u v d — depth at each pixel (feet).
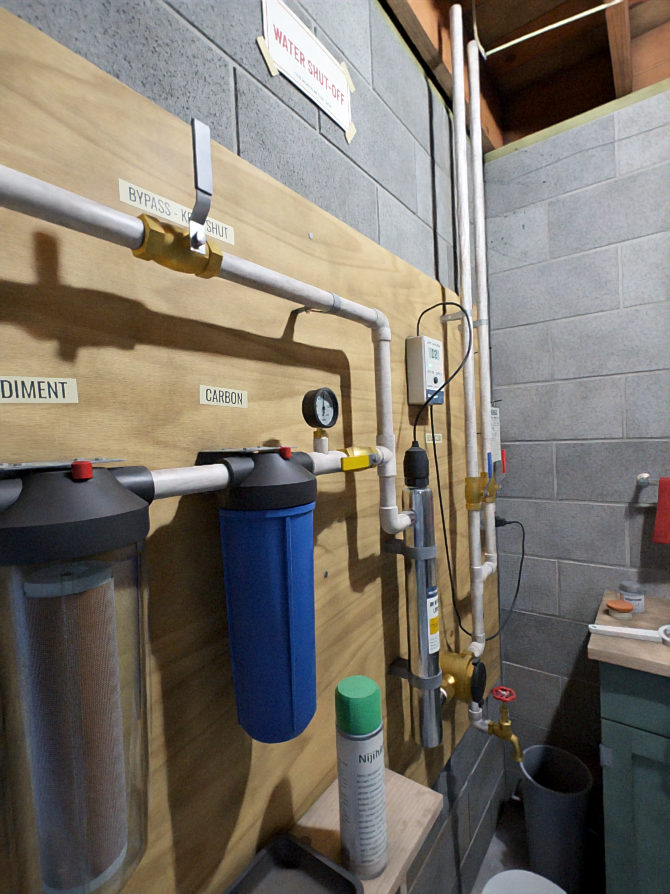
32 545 0.982
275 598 1.630
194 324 1.801
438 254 4.054
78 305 1.439
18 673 1.283
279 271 2.219
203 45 1.955
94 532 1.045
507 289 5.100
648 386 4.353
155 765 1.622
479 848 4.592
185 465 1.752
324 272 2.523
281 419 2.207
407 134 3.585
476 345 4.654
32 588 1.091
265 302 2.134
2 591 1.256
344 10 2.878
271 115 2.294
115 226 1.266
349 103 2.879
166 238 1.381
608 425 4.568
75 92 1.446
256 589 1.625
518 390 5.079
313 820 2.235
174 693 1.691
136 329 1.599
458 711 4.025
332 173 2.725
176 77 1.840
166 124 1.716
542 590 5.027
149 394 1.634
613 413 4.537
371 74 3.161
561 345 4.793
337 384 2.603
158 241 1.362
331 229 2.588
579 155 4.610
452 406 4.068
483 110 4.812
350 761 1.921
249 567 1.626
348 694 1.952
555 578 4.940
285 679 1.651
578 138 4.608
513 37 4.544
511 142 5.365
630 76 4.309
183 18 1.884
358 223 2.954
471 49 3.989
